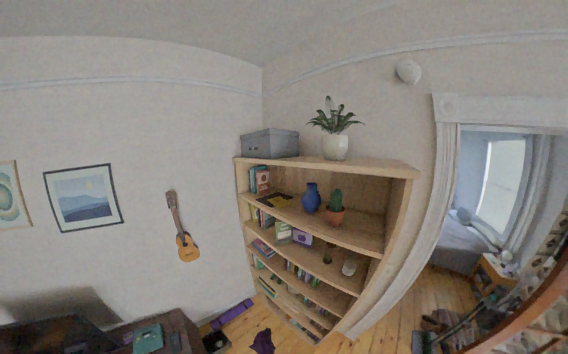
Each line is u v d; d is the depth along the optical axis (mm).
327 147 459
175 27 354
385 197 438
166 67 489
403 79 295
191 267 668
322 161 436
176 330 287
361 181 532
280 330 649
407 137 357
